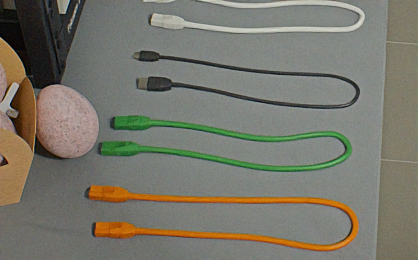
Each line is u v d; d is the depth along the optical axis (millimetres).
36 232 983
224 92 1102
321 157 1057
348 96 1113
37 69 1069
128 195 1006
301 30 1168
